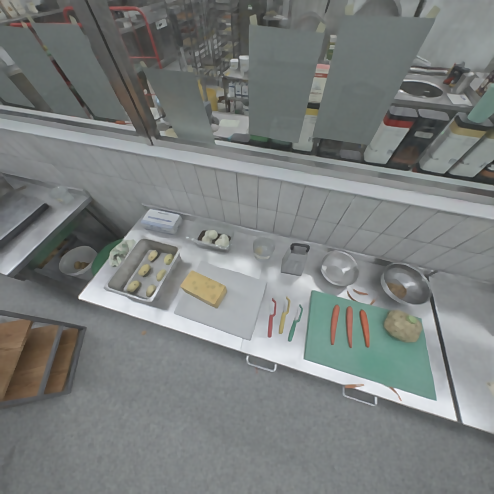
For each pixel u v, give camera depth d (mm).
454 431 1355
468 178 796
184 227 1204
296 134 716
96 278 1017
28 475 1234
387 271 1014
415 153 770
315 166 780
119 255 1057
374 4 2151
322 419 1387
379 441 1326
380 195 737
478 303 955
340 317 896
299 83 588
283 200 888
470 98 2231
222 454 1289
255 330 883
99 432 1344
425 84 2508
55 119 980
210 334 873
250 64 582
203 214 1167
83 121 1036
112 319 1751
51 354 1379
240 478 1231
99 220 1510
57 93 850
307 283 1007
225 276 1005
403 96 2281
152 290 943
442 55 2561
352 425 1370
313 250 1117
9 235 1135
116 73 678
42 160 1158
